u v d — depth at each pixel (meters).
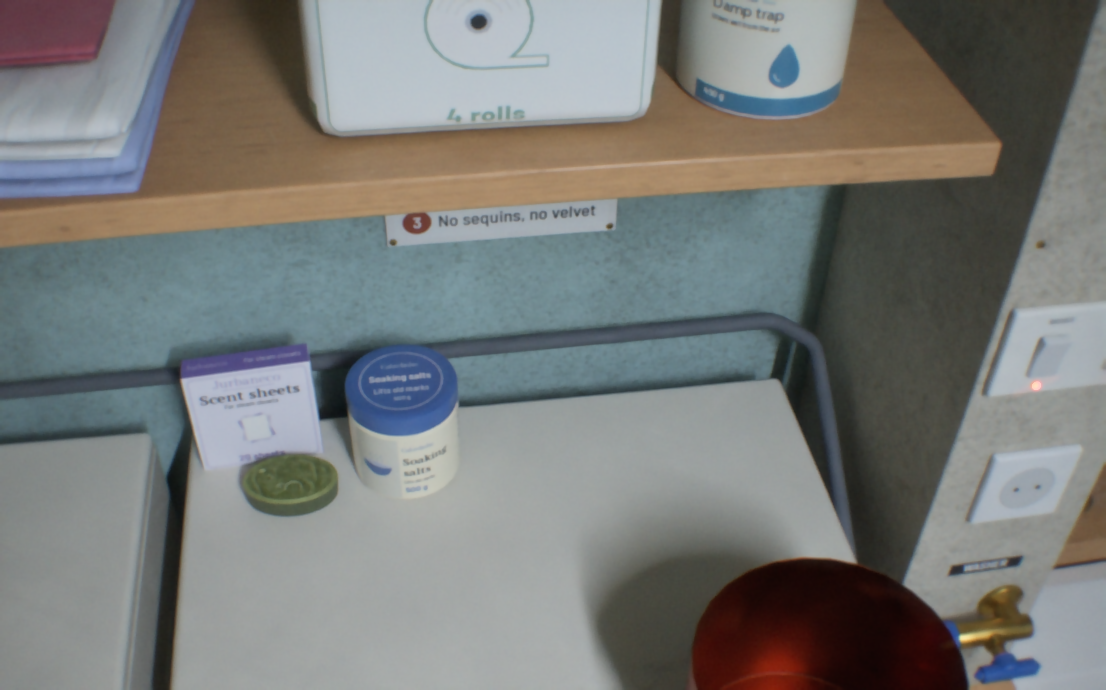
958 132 0.728
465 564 1.030
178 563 1.211
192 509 1.072
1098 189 0.782
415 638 0.971
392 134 0.715
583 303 1.184
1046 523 1.036
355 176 0.680
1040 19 0.754
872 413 1.109
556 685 0.938
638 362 1.249
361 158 0.694
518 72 0.682
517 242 1.122
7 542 1.033
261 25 0.828
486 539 1.052
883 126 0.731
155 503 1.129
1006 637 1.072
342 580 1.015
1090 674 1.515
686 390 1.200
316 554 1.036
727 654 0.903
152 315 1.117
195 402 1.051
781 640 0.916
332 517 1.068
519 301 1.171
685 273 1.177
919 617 0.830
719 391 1.199
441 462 1.072
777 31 0.690
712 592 1.009
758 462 1.125
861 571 0.848
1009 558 1.063
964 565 1.059
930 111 0.747
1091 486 1.010
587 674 0.946
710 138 0.716
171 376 1.121
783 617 0.896
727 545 1.049
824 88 0.728
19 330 1.105
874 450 1.111
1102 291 0.849
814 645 0.916
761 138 0.717
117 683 0.928
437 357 1.077
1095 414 0.944
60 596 0.990
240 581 1.012
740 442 1.145
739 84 0.719
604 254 1.147
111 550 1.029
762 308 1.223
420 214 1.079
